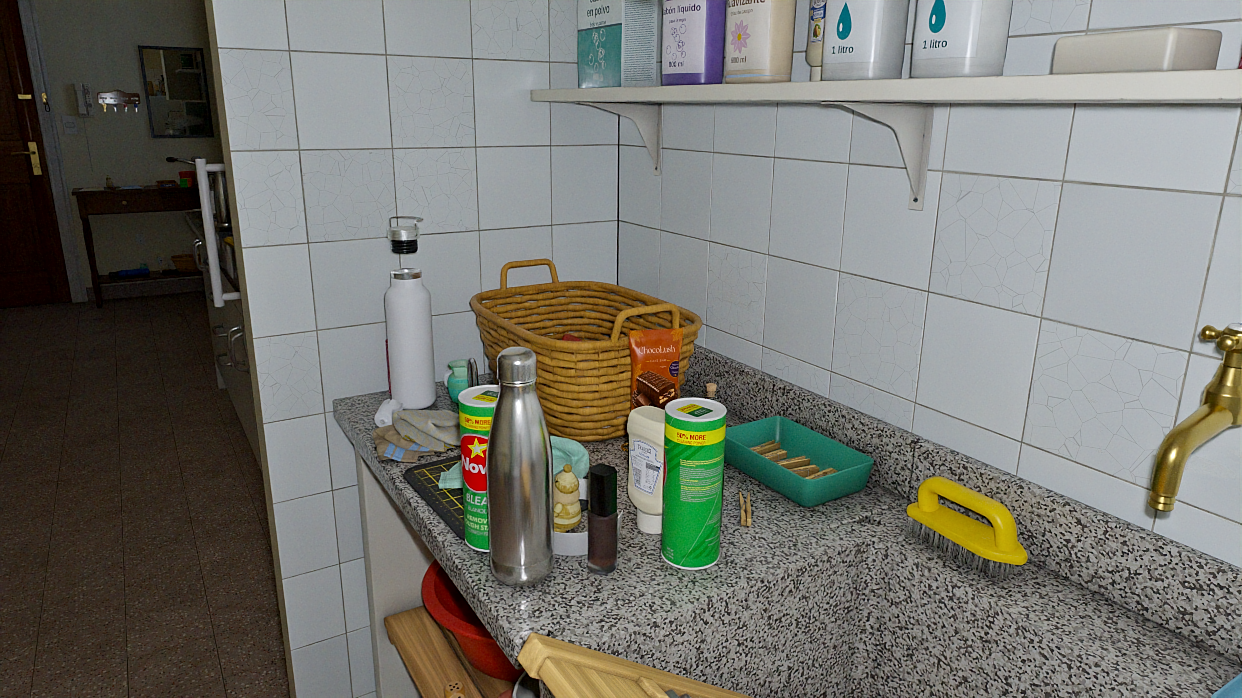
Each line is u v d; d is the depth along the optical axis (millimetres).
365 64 1299
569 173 1541
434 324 1469
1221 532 765
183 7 5599
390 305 1283
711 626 840
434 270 1444
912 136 970
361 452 1235
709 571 881
